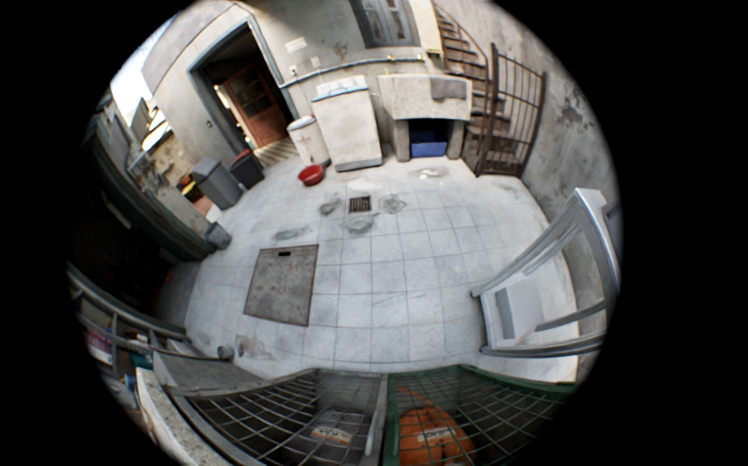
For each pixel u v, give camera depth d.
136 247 1.095
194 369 0.403
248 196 1.982
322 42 0.751
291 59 0.899
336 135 1.256
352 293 0.915
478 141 1.014
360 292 0.906
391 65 0.946
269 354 0.795
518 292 0.415
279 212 1.533
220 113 1.380
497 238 0.803
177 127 1.205
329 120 1.132
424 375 0.531
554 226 0.166
